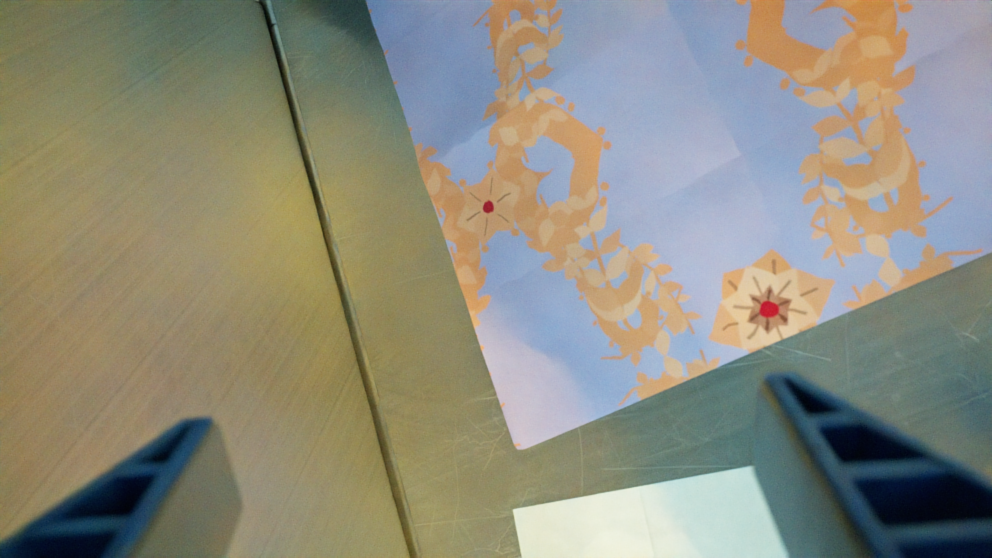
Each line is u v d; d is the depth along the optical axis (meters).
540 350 0.362
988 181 0.273
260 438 0.345
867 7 0.301
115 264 0.324
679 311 0.328
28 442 0.266
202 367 0.337
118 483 0.100
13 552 0.088
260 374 0.361
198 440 0.106
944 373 0.275
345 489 0.372
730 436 0.313
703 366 0.321
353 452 0.387
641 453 0.332
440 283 0.398
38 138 0.320
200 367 0.336
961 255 0.276
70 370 0.289
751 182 0.317
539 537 0.353
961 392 0.272
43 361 0.282
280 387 0.367
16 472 0.259
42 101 0.330
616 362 0.341
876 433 0.094
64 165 0.325
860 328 0.291
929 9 0.289
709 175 0.327
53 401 0.279
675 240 0.331
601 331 0.346
